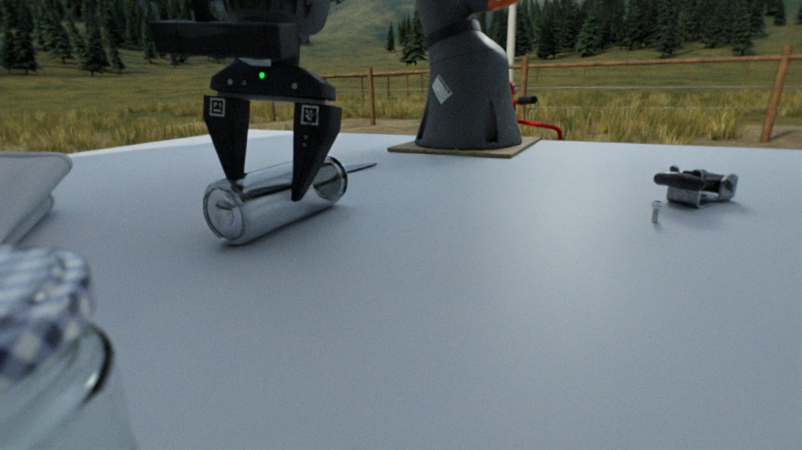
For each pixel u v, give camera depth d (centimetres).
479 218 48.7
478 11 91.8
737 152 84.3
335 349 25.5
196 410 21.0
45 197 49.3
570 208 51.5
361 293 32.2
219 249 41.6
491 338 26.2
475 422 19.8
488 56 88.8
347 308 30.1
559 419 19.8
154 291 33.4
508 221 47.4
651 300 30.1
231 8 39.9
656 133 676.0
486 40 90.4
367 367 23.8
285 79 41.6
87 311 8.6
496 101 90.6
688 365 23.3
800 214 47.1
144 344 26.5
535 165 77.1
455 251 39.5
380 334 26.9
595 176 67.4
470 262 37.1
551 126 230.3
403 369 23.6
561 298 30.7
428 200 56.5
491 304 30.1
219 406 21.2
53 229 48.9
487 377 22.8
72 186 70.4
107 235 46.4
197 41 36.0
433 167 77.8
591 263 36.2
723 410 20.1
